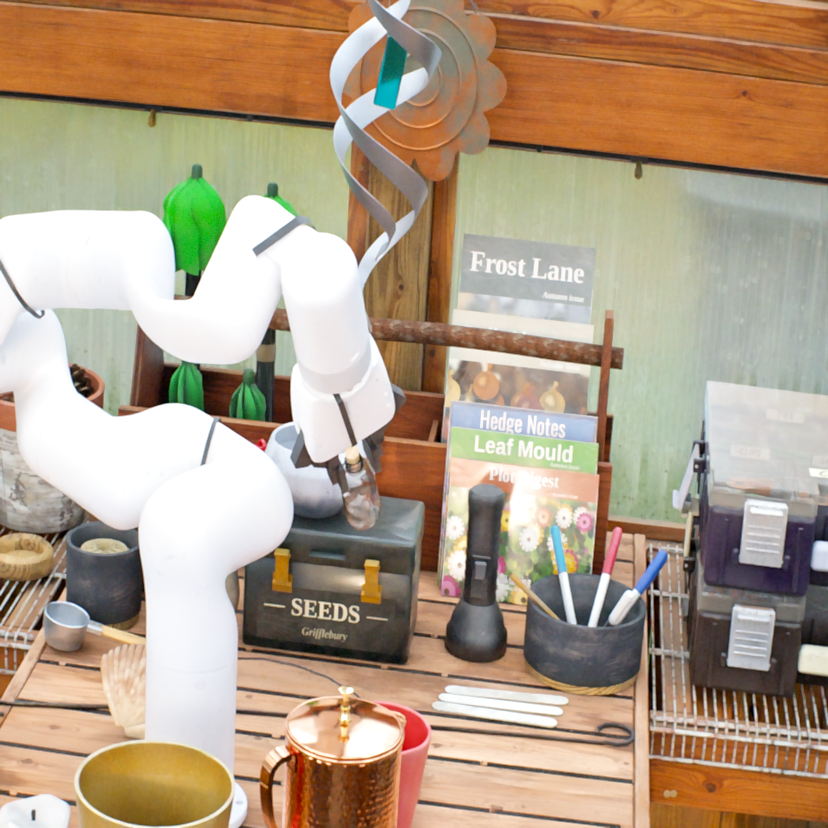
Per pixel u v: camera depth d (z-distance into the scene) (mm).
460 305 2863
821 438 2743
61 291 2076
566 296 2857
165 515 2002
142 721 2254
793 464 2600
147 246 2029
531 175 2855
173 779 1914
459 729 2337
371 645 2472
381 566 2444
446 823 2156
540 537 2651
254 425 2700
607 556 2549
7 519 2742
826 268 2846
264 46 2776
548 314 2853
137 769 1908
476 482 2658
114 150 2905
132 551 2478
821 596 2488
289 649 2486
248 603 2475
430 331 2732
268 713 2334
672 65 2727
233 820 2104
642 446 2939
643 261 2870
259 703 2361
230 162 2893
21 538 2669
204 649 2041
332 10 2753
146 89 2807
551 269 2865
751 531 2421
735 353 2891
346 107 2786
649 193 2845
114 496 2062
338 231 2903
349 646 2476
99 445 2079
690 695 2503
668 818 3107
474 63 2677
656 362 2906
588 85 2746
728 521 2427
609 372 2688
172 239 2767
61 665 2410
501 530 2655
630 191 2847
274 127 2874
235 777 2207
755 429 2593
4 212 2944
